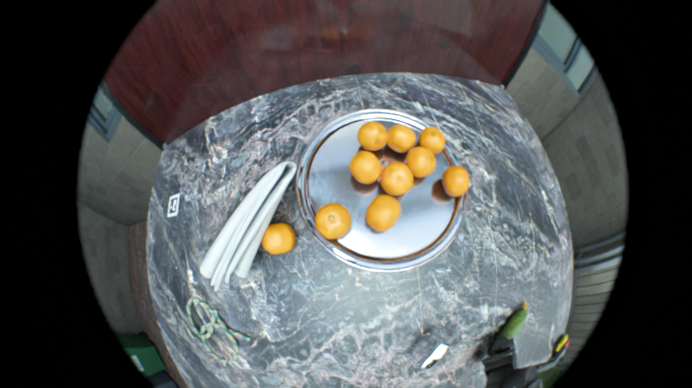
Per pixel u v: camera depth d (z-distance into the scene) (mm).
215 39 197
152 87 174
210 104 378
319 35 302
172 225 299
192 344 183
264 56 315
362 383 190
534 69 356
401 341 225
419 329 231
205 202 320
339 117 385
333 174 333
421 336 225
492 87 472
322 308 252
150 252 264
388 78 443
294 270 275
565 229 258
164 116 298
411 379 187
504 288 239
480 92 446
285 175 261
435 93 423
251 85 387
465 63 401
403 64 426
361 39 333
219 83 328
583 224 558
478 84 466
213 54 234
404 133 295
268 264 277
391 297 256
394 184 274
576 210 697
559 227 265
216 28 169
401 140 299
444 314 237
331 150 352
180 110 326
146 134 280
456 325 226
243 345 212
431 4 211
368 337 231
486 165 338
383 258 278
